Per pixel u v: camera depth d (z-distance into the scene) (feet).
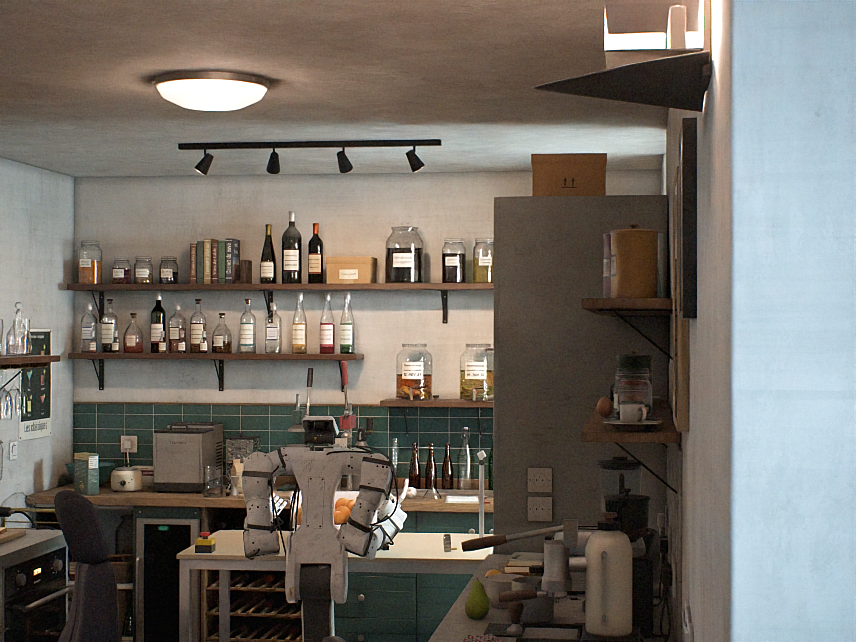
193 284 23.894
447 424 24.014
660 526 15.672
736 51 5.220
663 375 16.762
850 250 5.161
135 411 24.742
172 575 23.283
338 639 14.079
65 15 12.106
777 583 5.189
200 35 12.917
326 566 18.255
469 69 14.573
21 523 22.842
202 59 14.061
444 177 24.068
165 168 23.543
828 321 5.170
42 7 11.807
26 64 14.344
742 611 5.205
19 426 22.742
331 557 18.209
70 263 24.791
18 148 20.984
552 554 11.747
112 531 24.740
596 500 16.858
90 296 24.886
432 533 21.669
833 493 5.165
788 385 5.188
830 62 5.175
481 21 12.310
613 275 11.472
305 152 21.393
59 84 15.508
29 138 19.886
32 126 18.713
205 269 24.021
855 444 5.155
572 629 12.044
